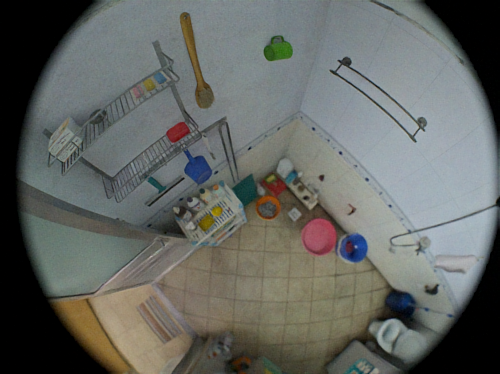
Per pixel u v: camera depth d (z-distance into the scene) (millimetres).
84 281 464
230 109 723
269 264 1696
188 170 782
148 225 913
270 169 1936
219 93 601
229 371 810
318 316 1434
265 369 953
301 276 1642
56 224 232
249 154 1240
